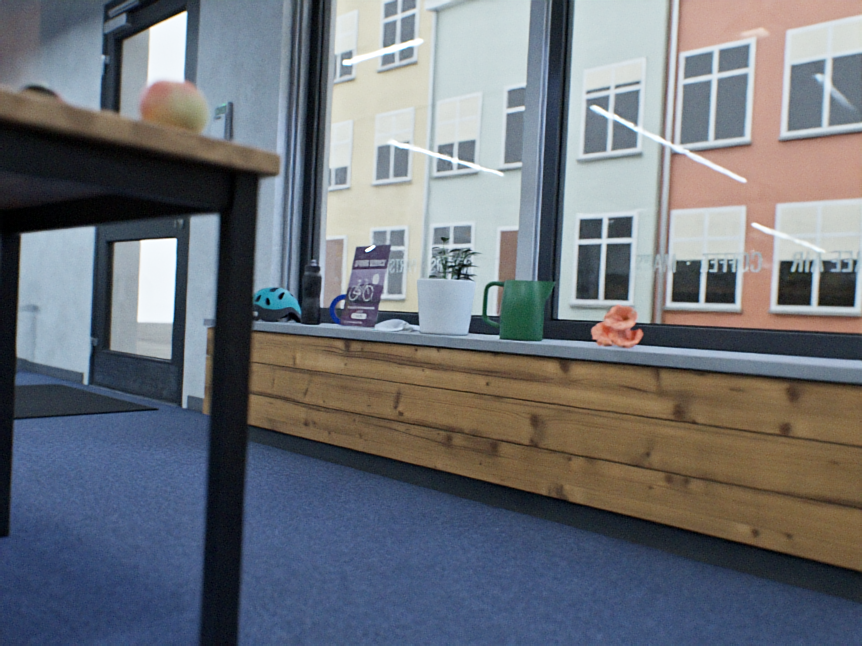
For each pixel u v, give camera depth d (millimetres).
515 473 1970
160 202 1119
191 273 3662
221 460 973
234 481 987
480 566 1557
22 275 5207
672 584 1507
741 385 1578
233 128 3437
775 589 1508
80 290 4544
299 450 2655
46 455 2425
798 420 1501
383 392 2316
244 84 3383
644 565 1617
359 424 2388
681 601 1416
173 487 2091
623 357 1752
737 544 1614
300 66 3242
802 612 1391
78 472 2212
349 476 2341
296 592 1364
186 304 3690
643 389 1729
